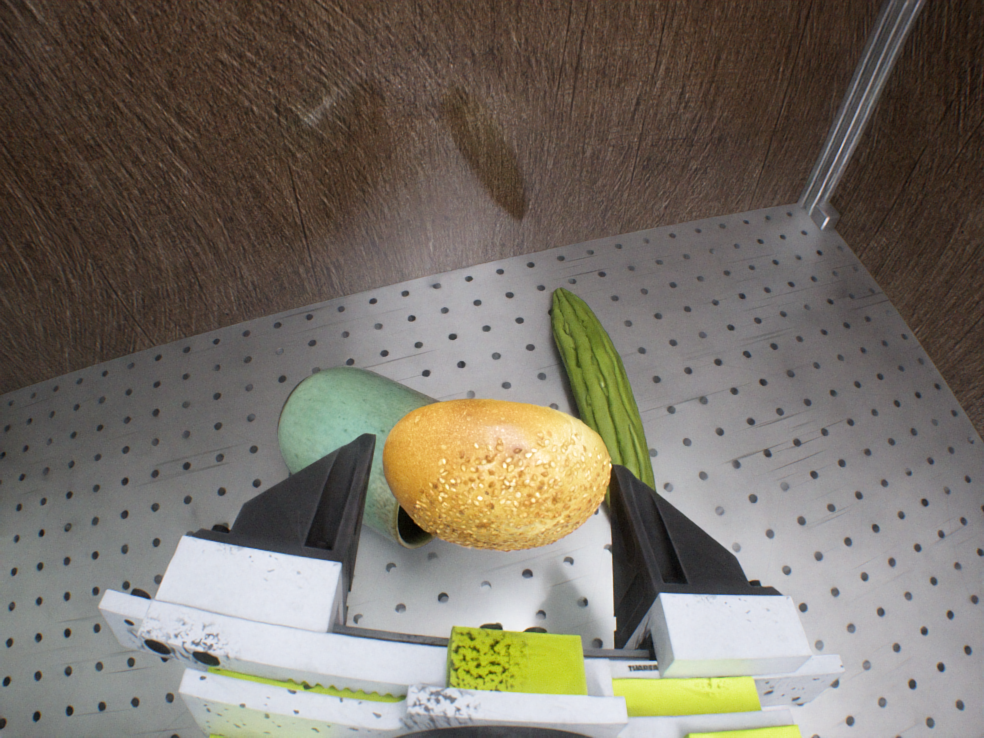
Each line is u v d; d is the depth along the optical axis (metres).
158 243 0.342
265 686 0.107
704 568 0.158
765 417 0.376
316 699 0.107
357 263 0.415
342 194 0.360
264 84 0.281
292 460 0.302
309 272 0.408
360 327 0.423
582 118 0.362
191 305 0.396
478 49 0.302
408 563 0.330
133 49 0.237
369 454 0.182
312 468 0.170
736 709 0.126
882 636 0.292
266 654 0.112
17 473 0.358
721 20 0.317
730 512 0.342
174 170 0.304
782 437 0.368
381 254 0.415
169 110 0.272
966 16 0.284
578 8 0.293
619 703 0.106
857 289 0.438
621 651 0.145
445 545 0.336
